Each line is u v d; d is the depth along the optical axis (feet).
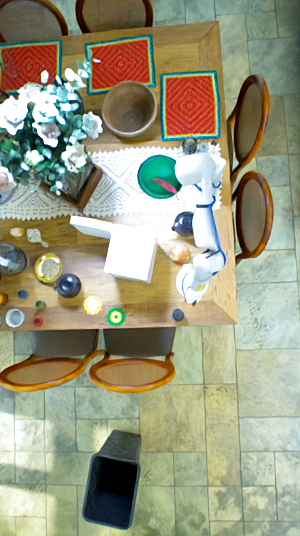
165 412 8.106
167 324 5.740
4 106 3.886
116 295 5.859
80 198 5.661
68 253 5.995
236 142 6.678
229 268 5.726
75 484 8.153
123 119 6.078
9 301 6.018
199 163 3.534
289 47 8.579
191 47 6.113
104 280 5.899
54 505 8.152
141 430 8.120
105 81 6.190
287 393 7.896
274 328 8.045
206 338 8.166
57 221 6.062
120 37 6.250
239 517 7.760
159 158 5.962
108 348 6.862
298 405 7.852
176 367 8.171
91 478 6.672
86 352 6.913
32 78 6.325
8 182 4.087
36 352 6.987
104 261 5.926
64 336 6.917
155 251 5.538
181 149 5.961
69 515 8.101
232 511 7.784
